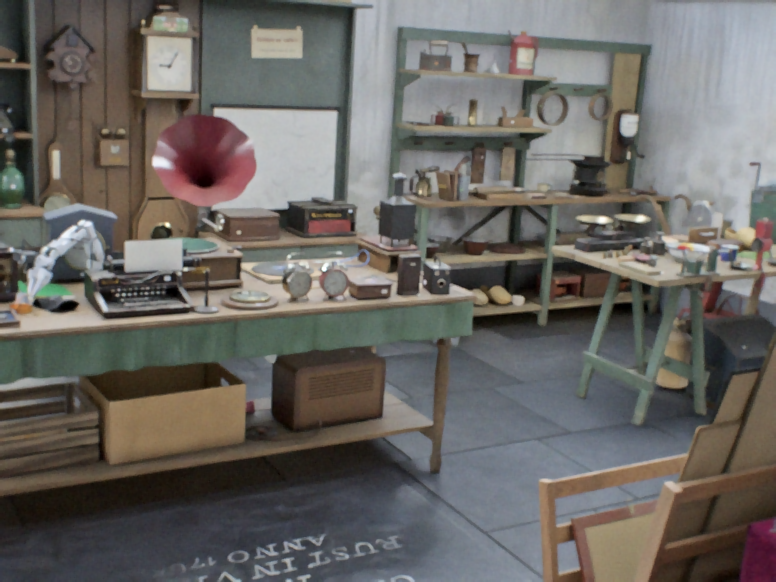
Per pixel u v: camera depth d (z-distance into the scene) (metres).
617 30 6.714
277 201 5.756
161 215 5.355
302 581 3.209
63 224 3.633
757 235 4.666
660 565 2.282
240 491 3.821
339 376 3.967
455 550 3.468
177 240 3.522
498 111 6.403
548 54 6.487
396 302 3.737
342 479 3.980
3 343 3.067
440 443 4.062
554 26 6.458
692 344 4.854
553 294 6.514
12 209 4.765
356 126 5.938
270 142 5.650
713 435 2.137
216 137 3.694
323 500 3.787
